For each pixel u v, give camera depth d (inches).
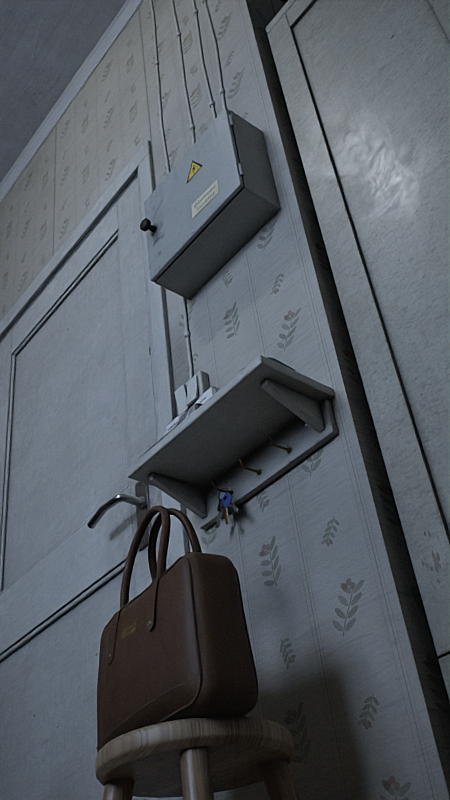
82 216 97.82
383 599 43.75
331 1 70.65
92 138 104.03
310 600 47.94
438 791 37.66
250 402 51.42
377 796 40.11
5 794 69.31
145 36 100.87
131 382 74.42
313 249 59.83
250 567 53.10
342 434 50.37
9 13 106.42
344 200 59.67
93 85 110.64
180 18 93.70
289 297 59.38
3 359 103.53
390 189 56.21
